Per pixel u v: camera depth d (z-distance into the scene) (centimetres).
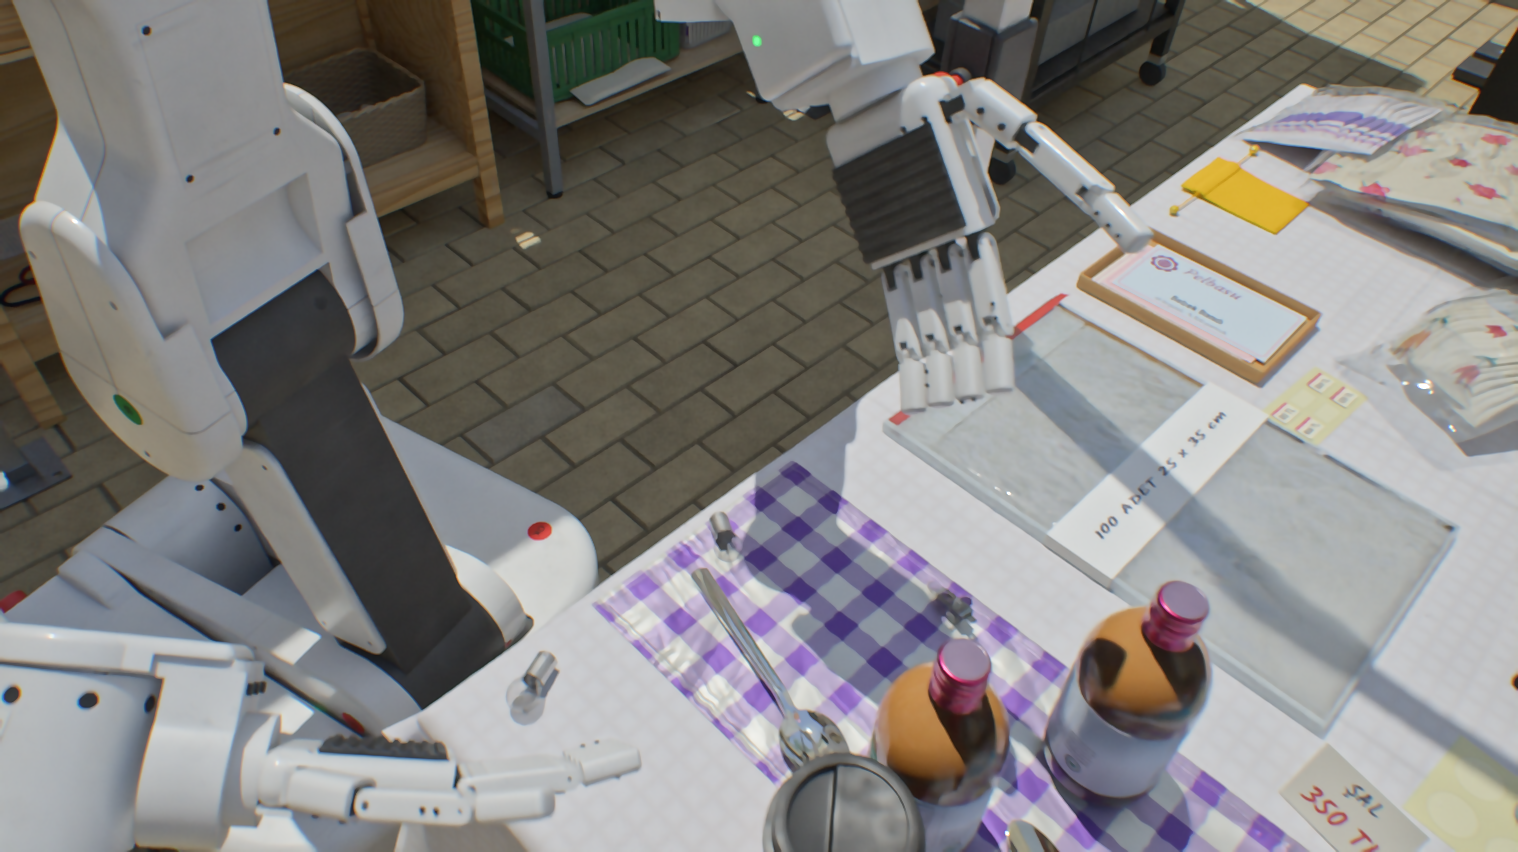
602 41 241.1
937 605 80.0
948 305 58.3
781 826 55.0
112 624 117.9
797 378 207.5
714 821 67.6
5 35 153.0
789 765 70.4
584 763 52.1
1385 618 80.2
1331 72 311.5
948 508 87.0
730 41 267.6
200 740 47.6
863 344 215.7
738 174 257.6
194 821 47.2
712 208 246.9
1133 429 93.1
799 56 54.0
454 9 201.5
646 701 73.2
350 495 97.6
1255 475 89.9
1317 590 81.7
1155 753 63.4
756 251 236.2
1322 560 83.8
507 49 238.6
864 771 57.6
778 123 275.4
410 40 222.9
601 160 258.7
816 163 263.9
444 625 111.3
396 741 53.9
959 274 57.8
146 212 71.1
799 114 279.2
